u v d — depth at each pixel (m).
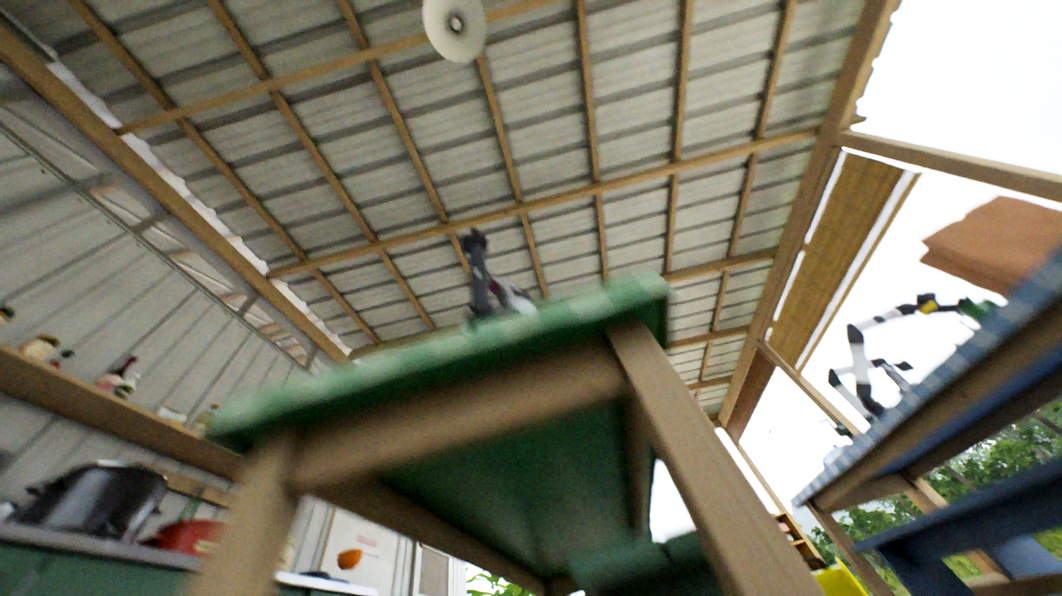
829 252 2.544
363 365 0.521
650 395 0.440
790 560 0.291
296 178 2.308
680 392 0.434
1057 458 0.871
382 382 0.526
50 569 0.911
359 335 3.415
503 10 1.715
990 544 1.193
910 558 1.539
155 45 1.773
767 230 3.109
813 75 2.229
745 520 0.319
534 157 2.422
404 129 2.134
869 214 2.179
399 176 2.376
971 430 1.596
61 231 1.566
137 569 1.075
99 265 1.671
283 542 0.457
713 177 2.655
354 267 2.880
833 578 1.898
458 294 3.194
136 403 1.652
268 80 1.802
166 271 1.973
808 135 2.347
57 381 1.279
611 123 2.297
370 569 2.863
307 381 0.523
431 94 2.061
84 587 0.959
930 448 1.778
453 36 1.565
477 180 2.459
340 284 2.956
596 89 2.143
